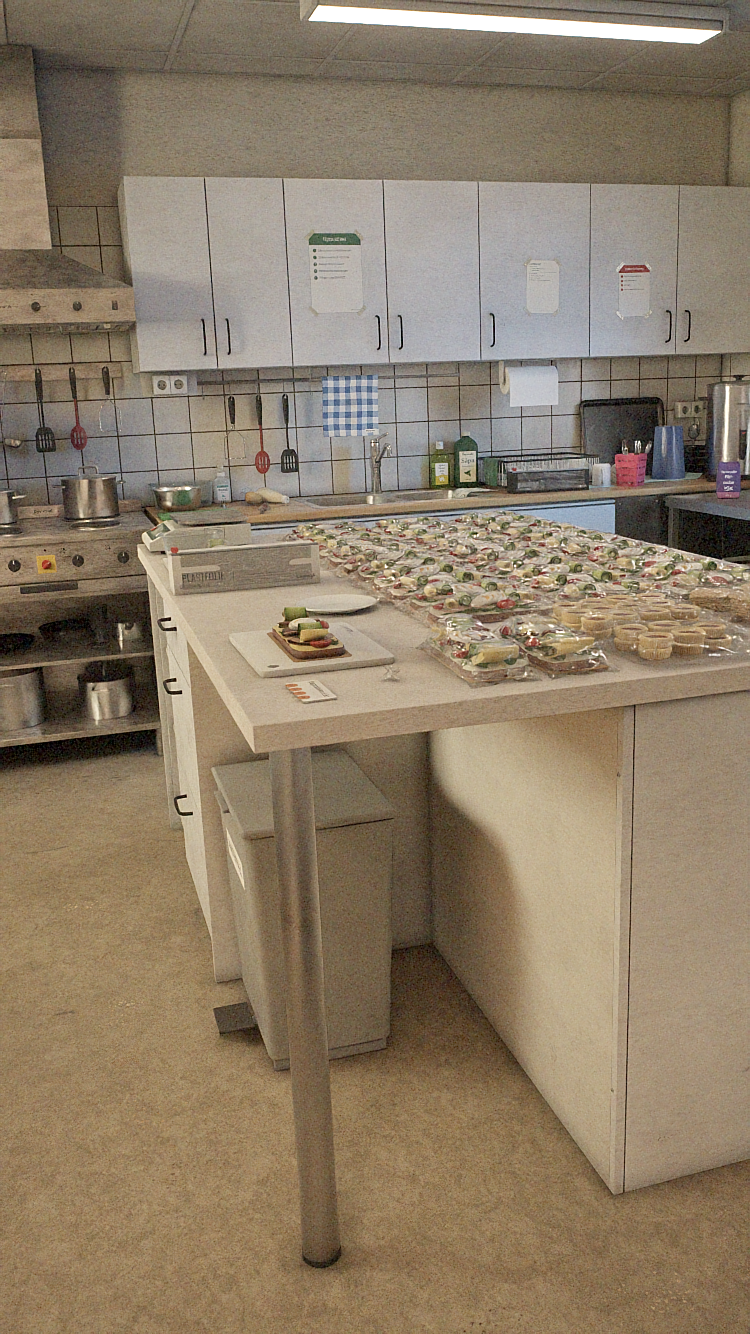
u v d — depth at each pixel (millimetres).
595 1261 1715
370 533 3022
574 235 4539
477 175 4717
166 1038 2362
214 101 4346
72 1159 1993
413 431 4893
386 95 4532
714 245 4732
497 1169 1928
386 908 2193
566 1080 2001
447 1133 2027
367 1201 1863
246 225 4155
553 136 4774
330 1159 1690
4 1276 1728
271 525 4199
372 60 4242
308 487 4813
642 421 5186
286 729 1468
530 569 2328
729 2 3708
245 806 2185
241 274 4190
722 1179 1880
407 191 4300
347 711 1502
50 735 4062
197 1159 1982
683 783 1701
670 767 1687
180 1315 1643
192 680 2396
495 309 4513
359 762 2557
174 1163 1974
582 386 5079
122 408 4510
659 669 1656
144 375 4325
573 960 1914
